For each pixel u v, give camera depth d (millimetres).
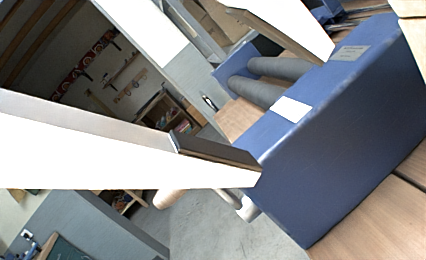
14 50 2737
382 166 328
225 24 1174
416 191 293
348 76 279
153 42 1560
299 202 319
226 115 1044
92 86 4163
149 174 74
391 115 303
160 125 4305
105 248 2005
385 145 317
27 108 56
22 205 1741
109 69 4128
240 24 1187
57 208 1808
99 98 4258
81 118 65
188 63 1649
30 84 3906
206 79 1707
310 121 284
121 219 2037
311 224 336
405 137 320
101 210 1901
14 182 57
